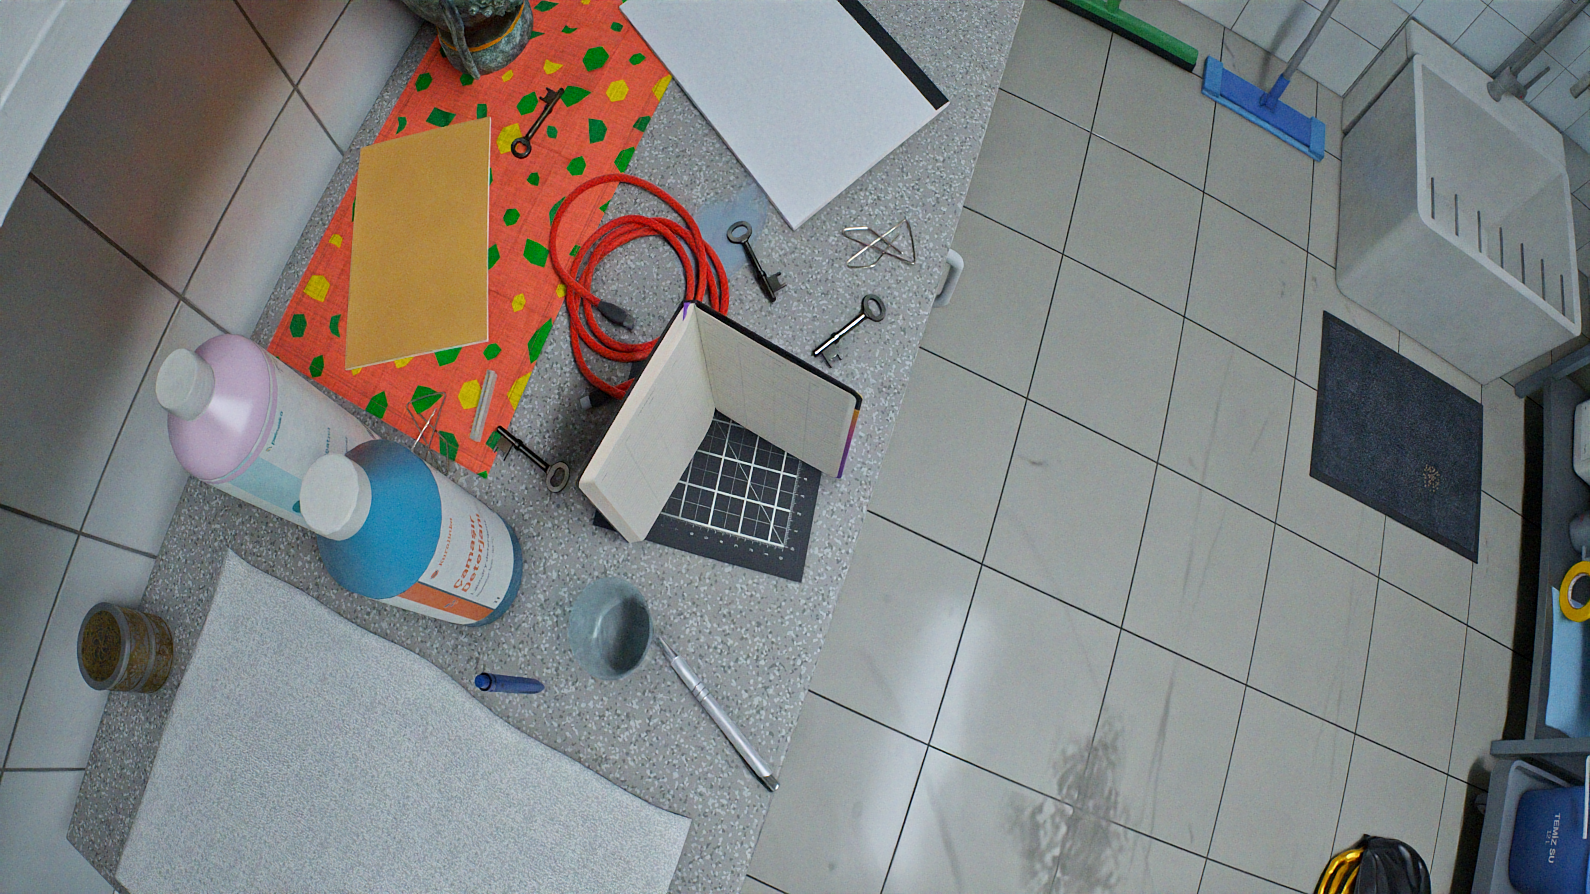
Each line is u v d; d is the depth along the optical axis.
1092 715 1.488
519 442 0.628
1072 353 1.682
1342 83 1.913
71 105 0.396
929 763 1.451
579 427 0.643
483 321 0.657
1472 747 1.494
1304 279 1.778
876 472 0.648
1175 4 1.982
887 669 1.493
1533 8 1.400
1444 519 1.631
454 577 0.481
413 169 0.693
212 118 0.532
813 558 0.627
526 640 0.597
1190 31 1.959
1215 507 1.612
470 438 0.634
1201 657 1.527
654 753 0.581
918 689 1.486
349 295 0.657
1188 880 1.408
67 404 0.462
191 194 0.536
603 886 0.549
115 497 0.533
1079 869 1.408
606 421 0.646
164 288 0.536
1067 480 1.608
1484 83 1.595
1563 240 1.512
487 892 0.540
